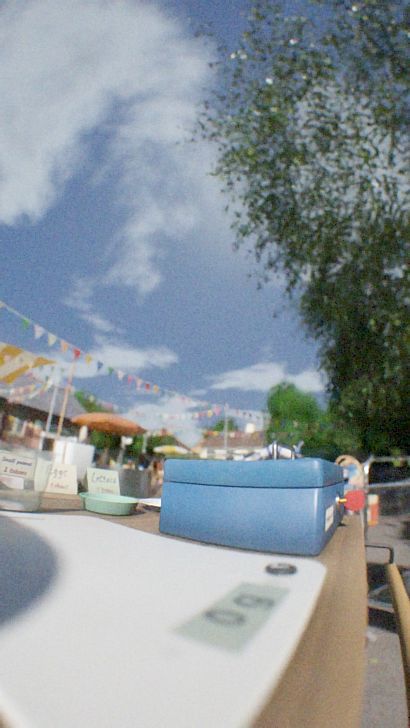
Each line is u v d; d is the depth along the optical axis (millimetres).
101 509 340
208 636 57
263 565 128
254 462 249
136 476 1937
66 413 13867
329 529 224
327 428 11601
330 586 118
